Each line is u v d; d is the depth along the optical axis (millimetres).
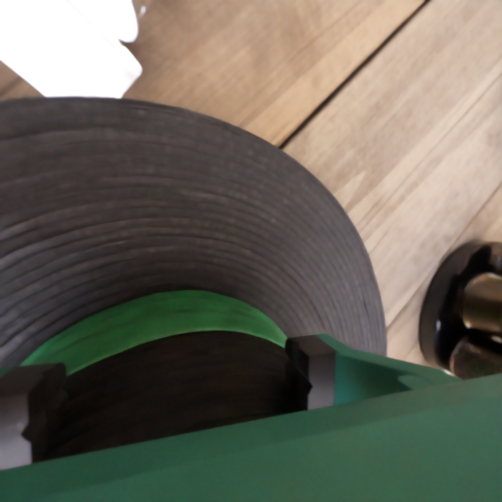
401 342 229
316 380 70
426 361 250
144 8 88
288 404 76
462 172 217
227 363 85
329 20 145
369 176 178
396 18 163
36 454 55
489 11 194
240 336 104
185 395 69
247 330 111
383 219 191
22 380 57
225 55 127
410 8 166
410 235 206
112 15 89
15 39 97
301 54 143
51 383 62
